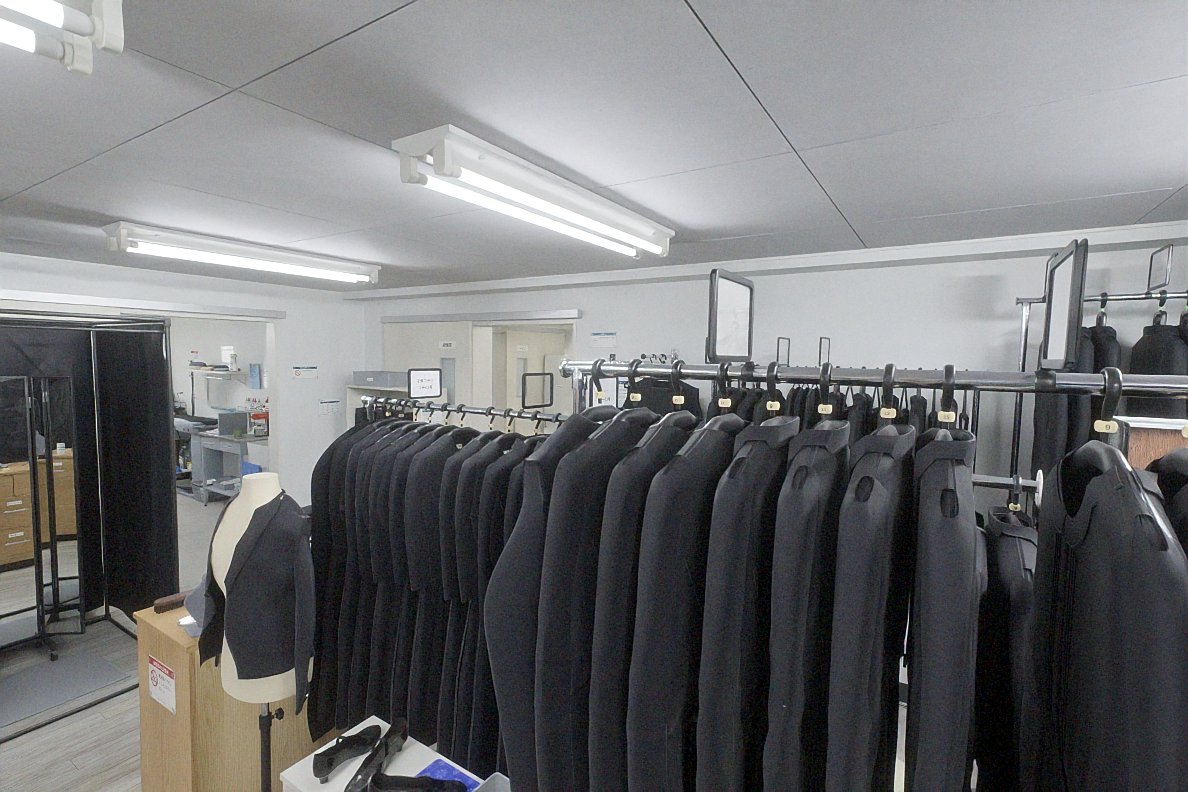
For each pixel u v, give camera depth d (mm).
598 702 755
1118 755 512
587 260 3211
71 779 2408
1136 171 1628
